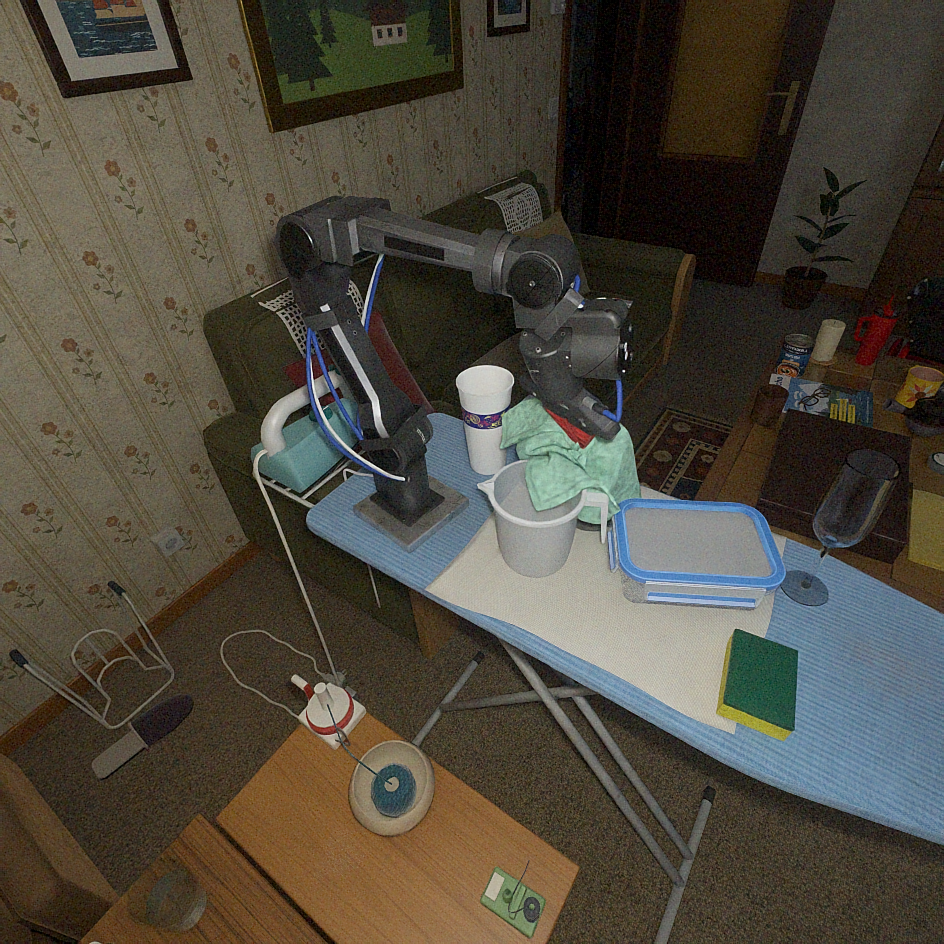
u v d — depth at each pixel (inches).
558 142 109.16
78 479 55.85
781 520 50.31
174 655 67.53
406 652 66.30
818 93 115.84
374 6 64.83
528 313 21.11
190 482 66.75
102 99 46.87
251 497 64.85
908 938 44.51
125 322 54.45
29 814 42.02
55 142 45.27
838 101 114.79
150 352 57.47
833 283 133.29
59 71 43.43
